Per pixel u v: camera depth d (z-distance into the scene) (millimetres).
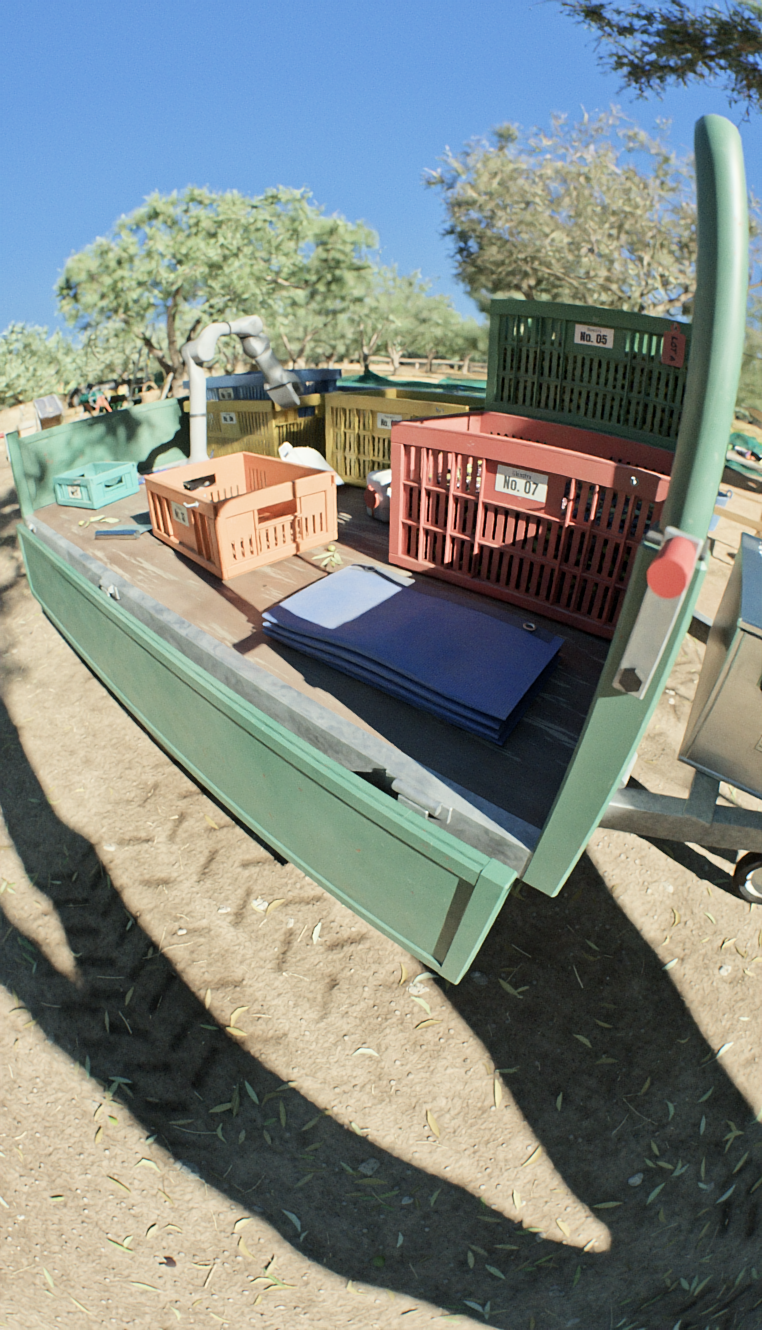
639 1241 284
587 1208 391
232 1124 572
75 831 1105
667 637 271
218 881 1037
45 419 10147
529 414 1028
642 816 627
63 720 1466
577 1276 247
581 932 925
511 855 478
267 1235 373
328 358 28936
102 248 5338
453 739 589
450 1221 412
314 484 979
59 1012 693
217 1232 361
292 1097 636
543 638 698
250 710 654
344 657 665
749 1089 507
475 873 461
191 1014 759
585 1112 577
